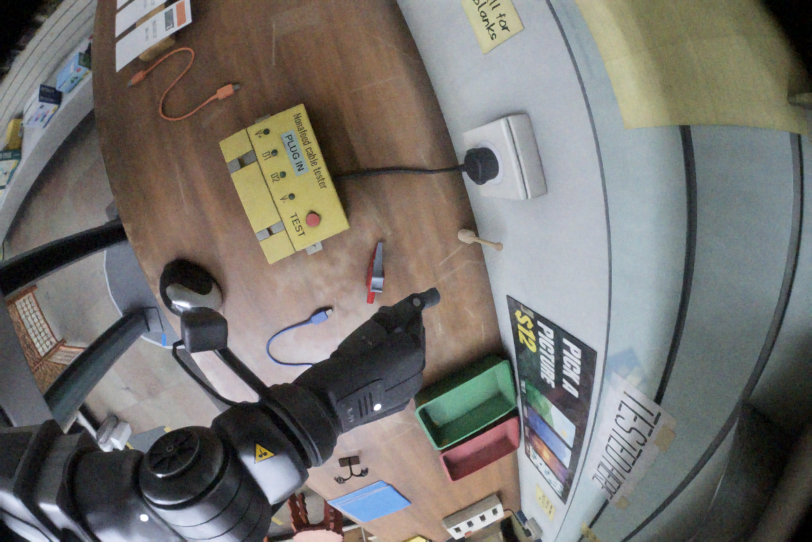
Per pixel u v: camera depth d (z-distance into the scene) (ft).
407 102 1.212
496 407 1.948
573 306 0.979
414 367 0.729
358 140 1.221
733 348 0.328
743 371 0.295
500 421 1.965
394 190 1.348
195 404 3.981
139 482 0.263
